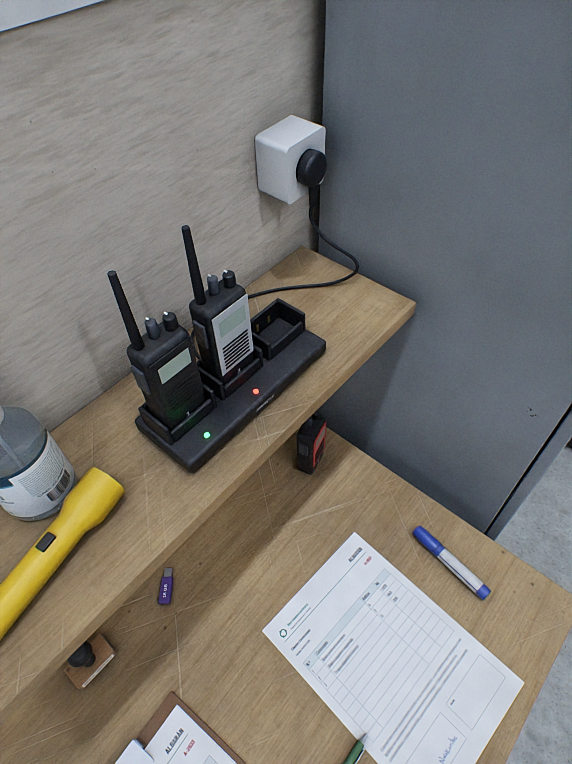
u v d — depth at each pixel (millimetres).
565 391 637
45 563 458
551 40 436
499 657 737
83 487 488
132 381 619
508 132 499
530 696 708
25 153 410
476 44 473
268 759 674
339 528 861
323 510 881
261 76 553
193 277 463
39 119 406
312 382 609
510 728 687
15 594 441
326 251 770
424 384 805
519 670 727
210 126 534
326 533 856
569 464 1984
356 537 849
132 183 497
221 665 741
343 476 921
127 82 444
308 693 717
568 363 610
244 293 505
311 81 616
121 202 498
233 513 883
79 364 561
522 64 459
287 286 711
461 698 708
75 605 461
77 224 475
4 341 479
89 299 527
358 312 680
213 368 543
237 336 530
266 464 941
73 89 414
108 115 446
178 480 534
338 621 771
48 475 476
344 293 705
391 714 699
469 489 896
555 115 465
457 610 777
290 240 748
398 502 886
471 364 713
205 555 840
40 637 446
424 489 996
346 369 620
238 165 592
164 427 512
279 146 572
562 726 1479
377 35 528
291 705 709
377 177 629
